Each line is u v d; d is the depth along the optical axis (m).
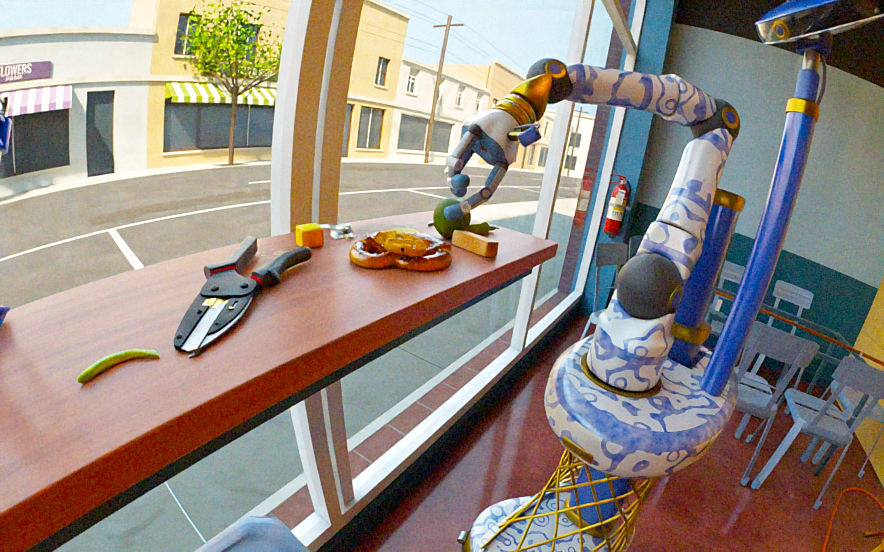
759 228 0.539
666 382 0.656
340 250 0.507
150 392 0.177
